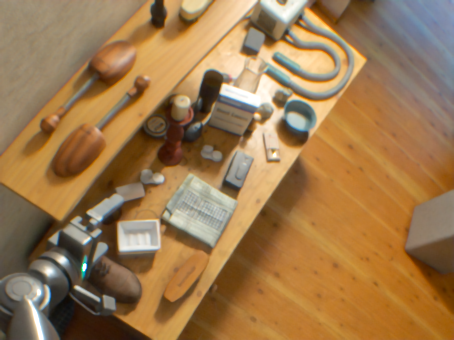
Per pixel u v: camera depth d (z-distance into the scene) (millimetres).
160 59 660
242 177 1084
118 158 1000
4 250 802
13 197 698
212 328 1840
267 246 1935
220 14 701
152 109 658
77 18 520
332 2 1992
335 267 2066
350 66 1242
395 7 2281
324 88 1225
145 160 1025
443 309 2334
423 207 2157
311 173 2025
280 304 1956
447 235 1872
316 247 2028
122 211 1006
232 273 1874
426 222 2083
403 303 2221
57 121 581
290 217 1979
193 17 657
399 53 2278
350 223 2103
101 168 629
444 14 2443
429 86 2362
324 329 2039
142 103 650
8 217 728
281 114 1168
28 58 484
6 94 491
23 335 403
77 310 1632
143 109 651
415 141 2292
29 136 584
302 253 2000
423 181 2302
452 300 2364
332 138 2075
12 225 767
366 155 2153
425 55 2362
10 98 504
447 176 2382
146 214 1029
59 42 519
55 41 510
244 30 1126
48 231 941
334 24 2104
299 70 1171
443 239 1909
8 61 456
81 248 494
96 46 610
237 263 1882
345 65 1259
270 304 1938
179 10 671
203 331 1825
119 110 636
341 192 2087
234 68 1114
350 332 2094
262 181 1144
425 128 2329
